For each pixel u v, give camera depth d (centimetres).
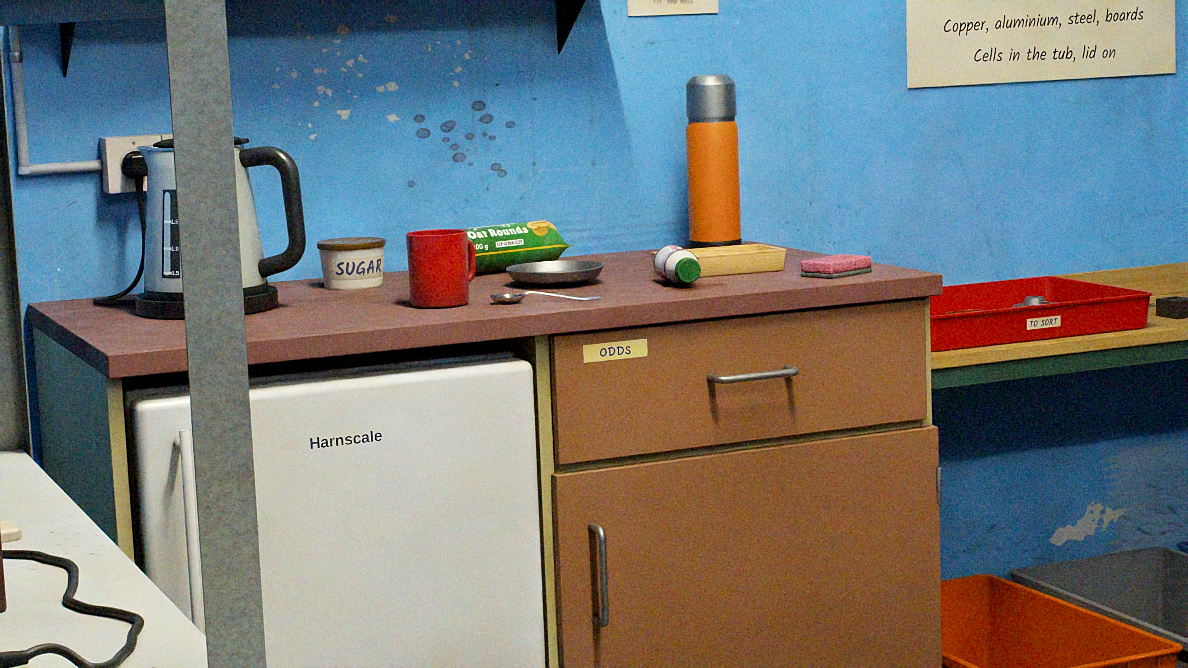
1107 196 367.8
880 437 292.3
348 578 264.2
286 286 306.2
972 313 322.6
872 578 294.4
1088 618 335.1
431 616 269.1
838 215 347.7
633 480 278.4
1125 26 364.7
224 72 129.9
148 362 250.9
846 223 348.4
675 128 334.6
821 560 290.9
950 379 321.1
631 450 278.0
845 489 291.1
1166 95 370.2
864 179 348.8
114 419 253.2
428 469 266.7
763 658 289.1
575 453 275.0
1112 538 376.6
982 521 365.5
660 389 278.7
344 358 275.7
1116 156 367.6
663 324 278.2
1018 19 356.2
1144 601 372.0
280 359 257.1
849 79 345.6
